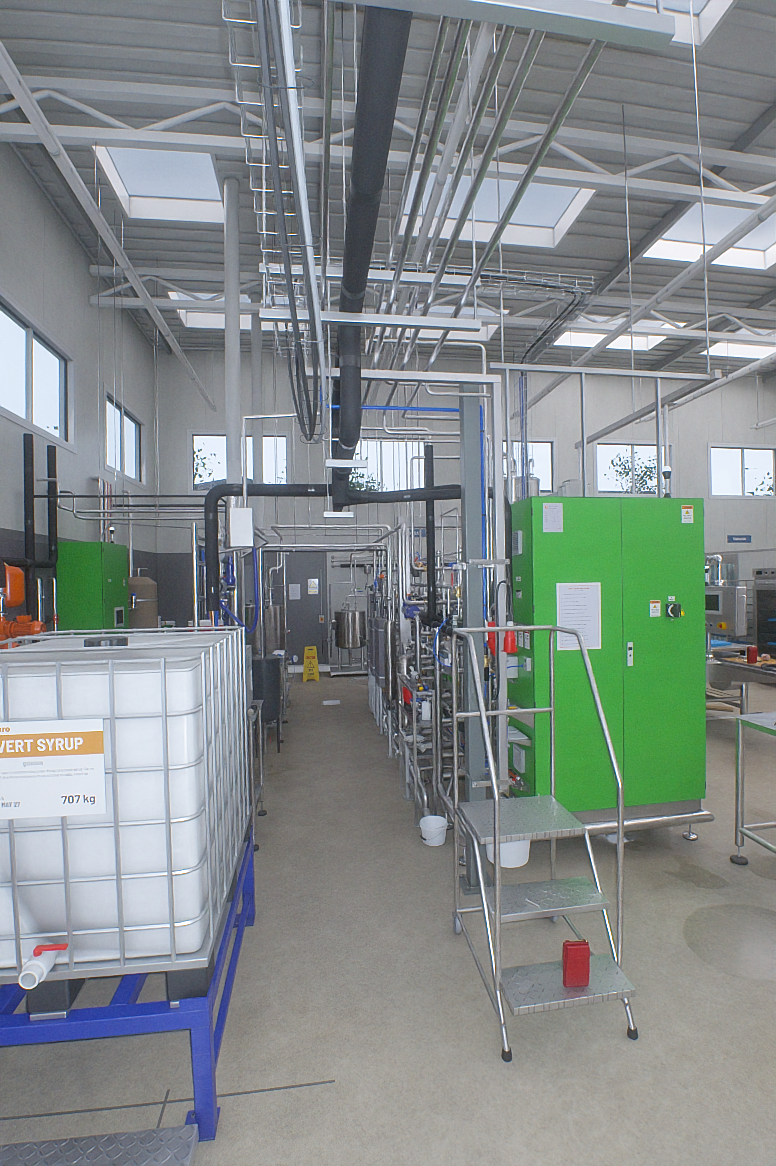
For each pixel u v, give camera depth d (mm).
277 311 2165
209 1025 1675
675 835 3672
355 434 2419
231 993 2315
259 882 3202
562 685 3330
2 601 4594
